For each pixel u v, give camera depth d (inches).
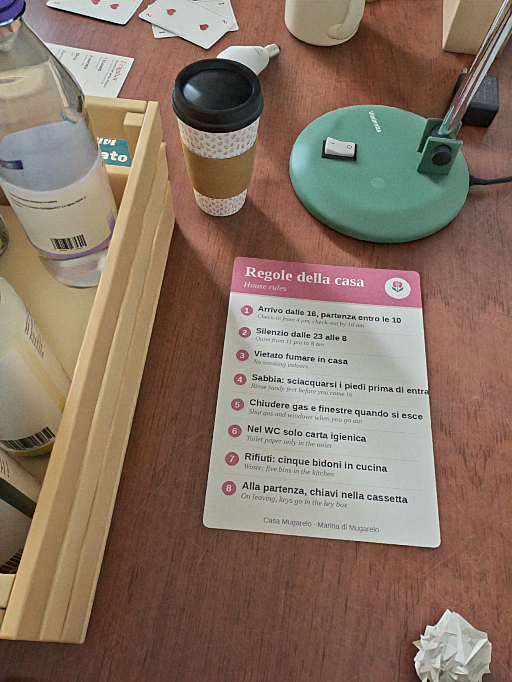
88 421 11.07
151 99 21.16
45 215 13.64
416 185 18.30
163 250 16.90
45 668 12.30
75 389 10.56
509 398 15.85
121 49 22.47
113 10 23.60
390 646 12.77
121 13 23.52
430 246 18.36
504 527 14.14
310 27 22.37
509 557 13.80
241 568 13.41
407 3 24.75
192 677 12.32
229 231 18.31
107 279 11.78
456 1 22.10
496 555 13.81
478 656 12.12
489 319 17.09
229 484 14.28
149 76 21.78
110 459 13.09
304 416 15.29
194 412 15.24
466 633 12.19
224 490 14.20
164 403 15.33
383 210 17.78
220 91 15.09
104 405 12.11
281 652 12.62
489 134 21.00
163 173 15.84
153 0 24.09
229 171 16.47
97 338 11.14
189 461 14.59
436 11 24.55
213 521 13.82
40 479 13.95
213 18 23.53
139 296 14.36
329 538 13.82
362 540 13.79
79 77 21.53
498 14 14.51
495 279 17.82
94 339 11.09
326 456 14.78
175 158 19.77
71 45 22.44
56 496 9.69
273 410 15.32
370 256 18.06
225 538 13.72
